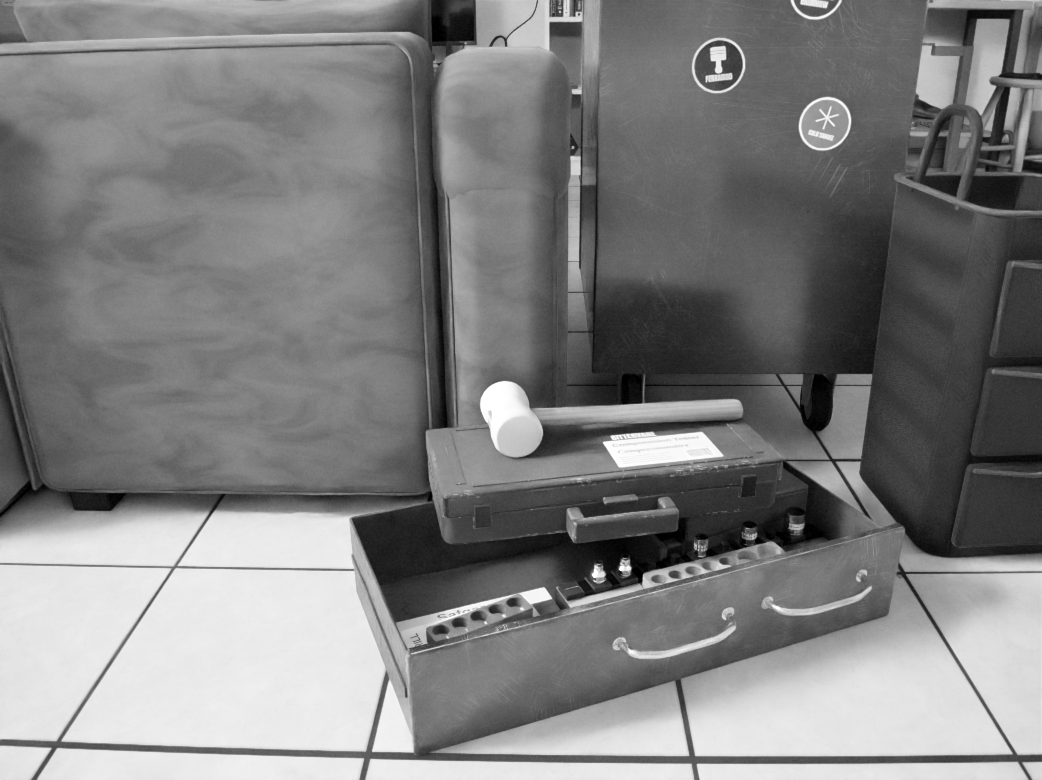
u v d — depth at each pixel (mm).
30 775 832
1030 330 1018
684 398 1665
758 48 1235
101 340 1154
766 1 1211
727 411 1126
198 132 1050
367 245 1097
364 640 1022
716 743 869
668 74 1253
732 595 935
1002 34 4000
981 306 1024
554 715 904
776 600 964
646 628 906
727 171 1303
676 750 861
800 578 966
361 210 1081
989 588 1097
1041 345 1026
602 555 1174
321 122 1044
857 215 1322
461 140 1047
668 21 1225
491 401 1089
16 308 1145
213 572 1151
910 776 824
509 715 880
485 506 987
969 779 818
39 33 1176
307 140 1052
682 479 1033
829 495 1114
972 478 1086
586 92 1693
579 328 2045
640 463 1039
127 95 1036
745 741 871
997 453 1077
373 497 1331
